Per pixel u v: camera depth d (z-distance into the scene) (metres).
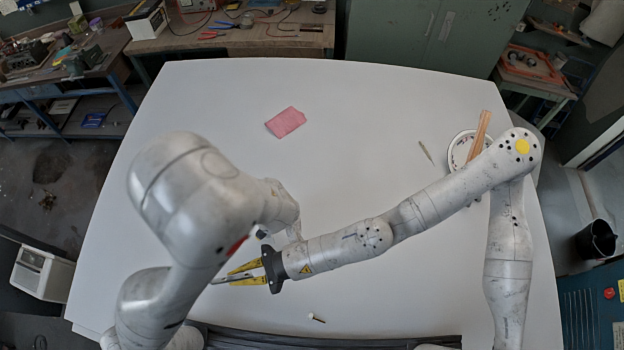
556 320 0.646
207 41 1.264
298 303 0.727
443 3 1.055
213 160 0.202
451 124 1.056
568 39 1.272
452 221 0.847
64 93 1.436
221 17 1.389
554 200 1.782
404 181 0.923
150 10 1.161
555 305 0.673
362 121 1.052
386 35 1.273
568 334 0.760
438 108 1.099
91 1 1.438
